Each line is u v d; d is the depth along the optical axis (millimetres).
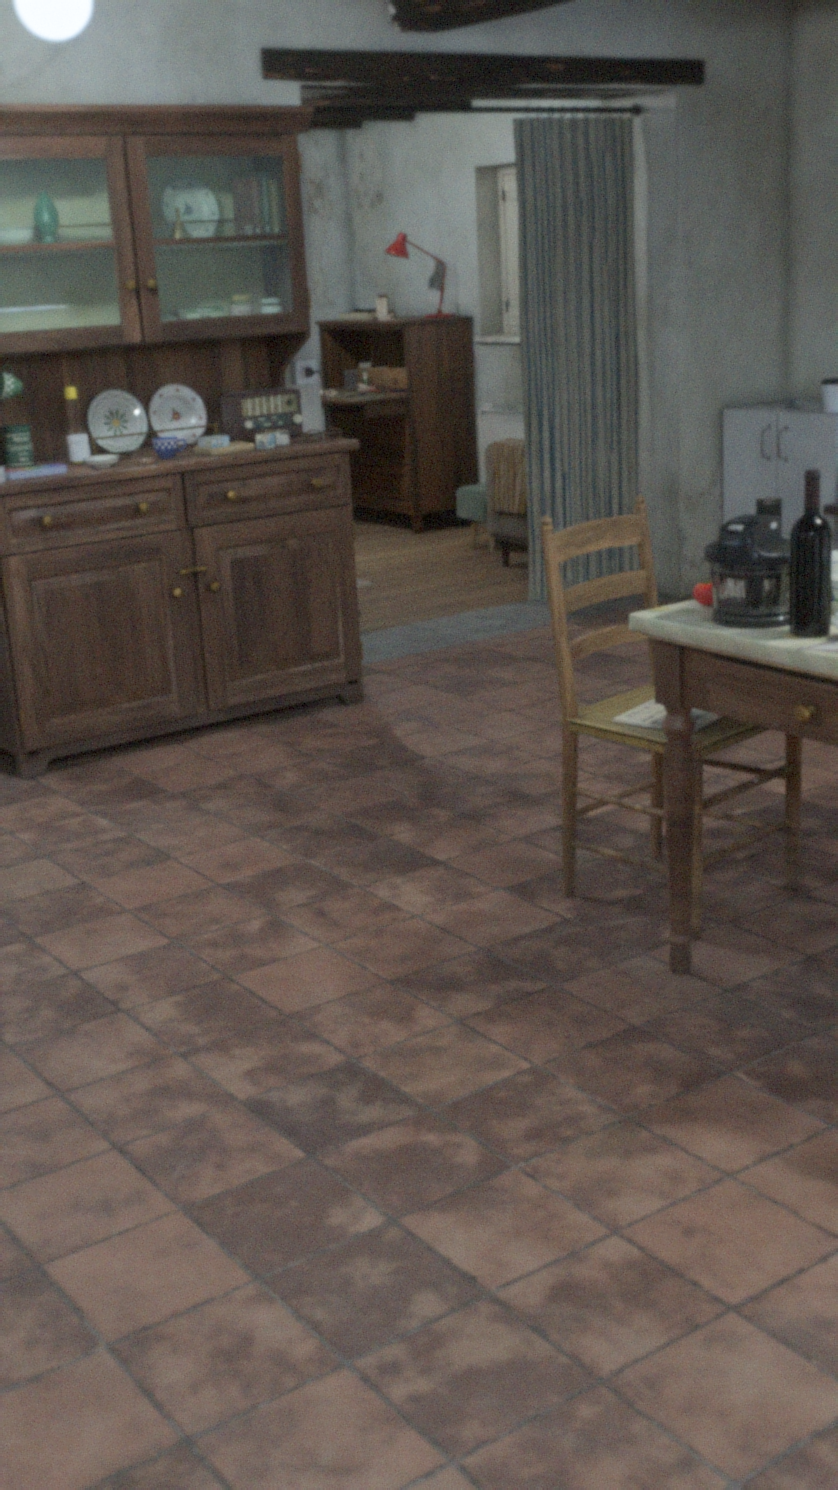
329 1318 2390
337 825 4464
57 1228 2652
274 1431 2166
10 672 4920
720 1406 2167
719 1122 2861
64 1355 2340
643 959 3527
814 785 4577
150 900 4005
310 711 5603
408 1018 3313
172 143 5048
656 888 3914
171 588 5149
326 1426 2170
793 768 3775
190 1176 2783
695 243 6734
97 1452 2146
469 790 4693
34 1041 3302
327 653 5539
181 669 5228
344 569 5505
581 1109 2929
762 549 3037
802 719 2926
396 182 9237
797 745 3759
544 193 6512
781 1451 2084
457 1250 2535
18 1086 3122
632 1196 2654
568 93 6476
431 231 9065
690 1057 3093
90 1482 2094
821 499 6651
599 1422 2150
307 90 5816
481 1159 2785
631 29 6325
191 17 5303
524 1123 2892
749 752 4900
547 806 4523
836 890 3839
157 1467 2112
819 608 2966
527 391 6701
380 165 9329
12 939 3815
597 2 6209
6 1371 2313
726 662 3100
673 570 7085
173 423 5510
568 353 6727
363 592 7544
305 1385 2252
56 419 5297
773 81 6796
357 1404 2208
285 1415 2194
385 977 3511
